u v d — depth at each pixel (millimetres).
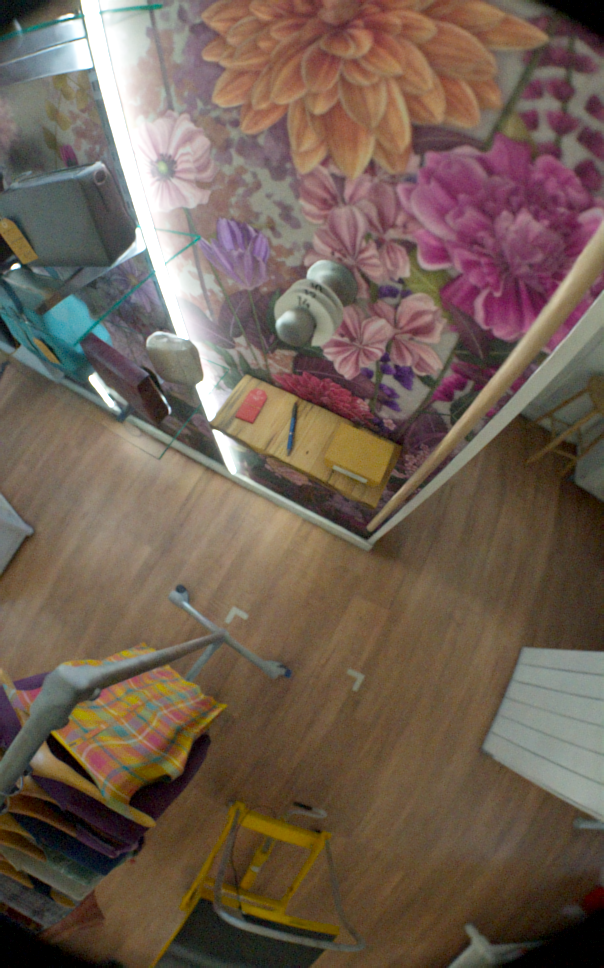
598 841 795
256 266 495
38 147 377
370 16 131
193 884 786
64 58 175
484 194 250
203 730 779
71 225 343
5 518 1328
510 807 1011
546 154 180
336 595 1481
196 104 270
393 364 543
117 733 530
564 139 158
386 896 837
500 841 927
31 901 221
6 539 1374
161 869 883
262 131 286
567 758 714
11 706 426
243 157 327
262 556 1547
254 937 425
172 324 740
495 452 1792
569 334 318
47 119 314
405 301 425
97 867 291
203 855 943
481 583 1498
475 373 464
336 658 1367
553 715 911
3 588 1409
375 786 1118
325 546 1571
